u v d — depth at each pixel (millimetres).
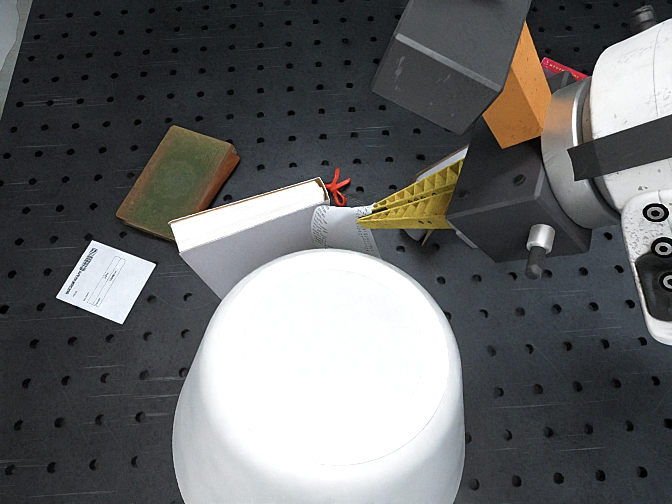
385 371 210
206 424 205
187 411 236
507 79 178
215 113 710
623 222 175
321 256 249
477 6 170
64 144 691
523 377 553
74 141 692
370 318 228
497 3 174
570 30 779
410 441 191
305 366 208
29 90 731
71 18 792
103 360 566
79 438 531
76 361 565
